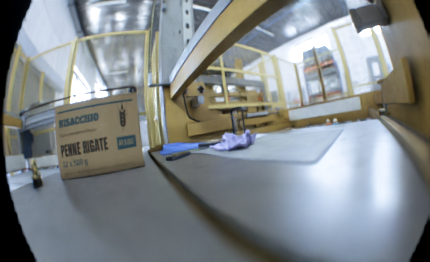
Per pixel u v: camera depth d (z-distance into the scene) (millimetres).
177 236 105
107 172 380
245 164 340
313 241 71
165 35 1321
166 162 527
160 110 1554
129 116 449
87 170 331
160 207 163
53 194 128
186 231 113
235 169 314
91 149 350
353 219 67
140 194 208
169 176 524
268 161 322
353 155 188
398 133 123
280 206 135
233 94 2133
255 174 257
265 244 95
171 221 131
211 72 1951
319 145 332
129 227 111
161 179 292
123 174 361
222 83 2213
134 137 455
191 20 1507
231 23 479
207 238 102
